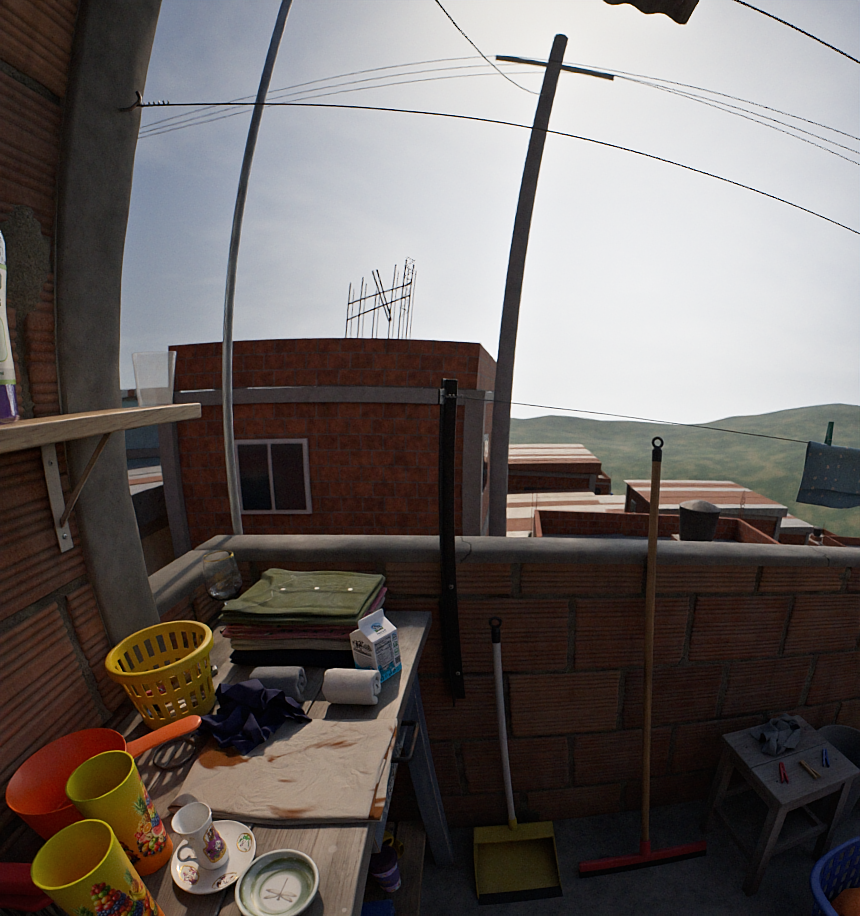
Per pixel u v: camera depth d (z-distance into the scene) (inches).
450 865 44.88
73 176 8.01
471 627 42.38
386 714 25.00
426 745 39.43
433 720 44.15
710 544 52.30
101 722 14.76
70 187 8.11
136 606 18.50
